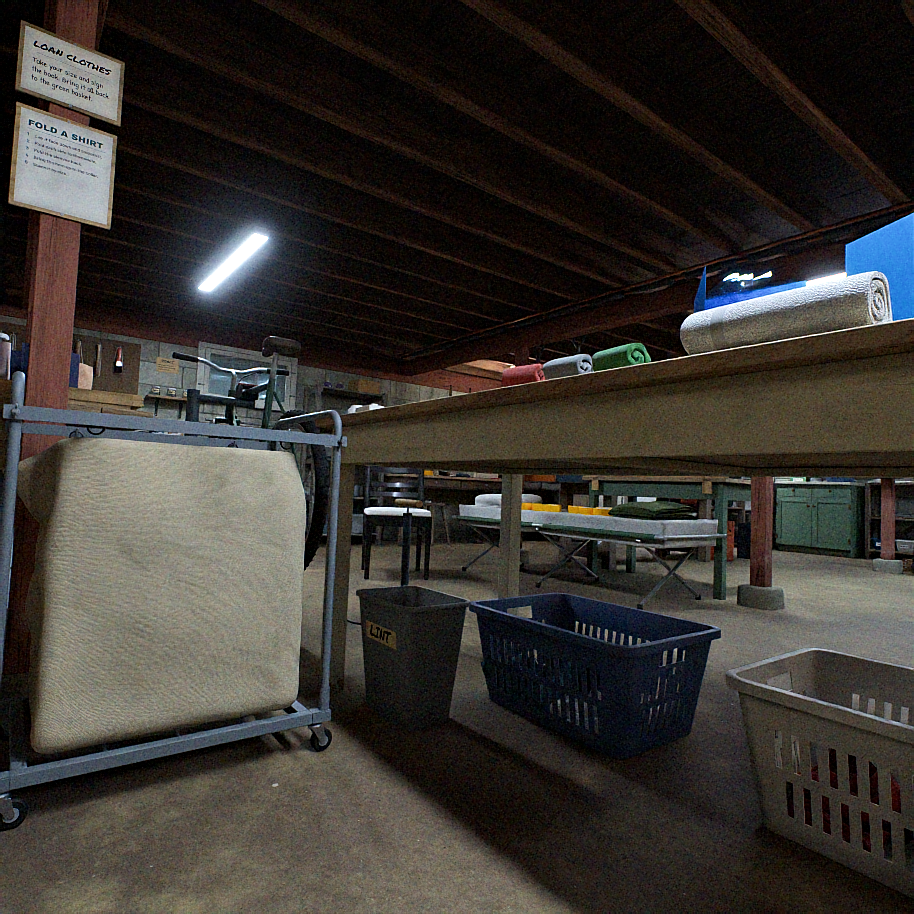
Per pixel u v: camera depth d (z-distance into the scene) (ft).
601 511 11.985
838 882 3.182
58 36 4.999
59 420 3.508
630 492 13.981
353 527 20.152
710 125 8.276
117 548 3.716
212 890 2.920
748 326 2.589
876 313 2.277
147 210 11.137
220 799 3.754
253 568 4.196
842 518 23.095
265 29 7.074
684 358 2.715
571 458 3.486
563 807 3.828
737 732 5.188
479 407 4.071
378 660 5.229
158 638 3.842
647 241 11.797
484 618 5.692
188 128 9.085
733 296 4.653
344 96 7.782
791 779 3.517
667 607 10.990
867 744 3.181
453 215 10.521
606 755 4.609
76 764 3.534
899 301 3.296
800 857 3.393
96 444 3.669
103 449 3.682
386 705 5.134
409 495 14.535
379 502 20.535
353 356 21.402
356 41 6.407
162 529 3.867
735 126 8.488
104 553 3.675
